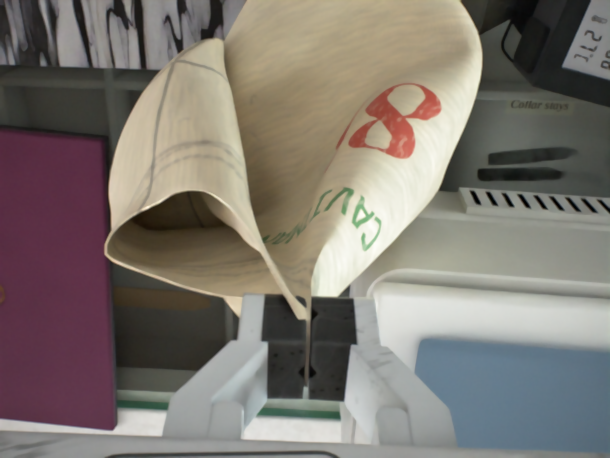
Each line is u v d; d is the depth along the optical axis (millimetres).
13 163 350
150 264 211
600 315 251
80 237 367
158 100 216
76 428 438
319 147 262
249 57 257
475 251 275
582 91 288
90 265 374
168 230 265
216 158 182
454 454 104
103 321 390
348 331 138
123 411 430
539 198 326
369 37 250
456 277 258
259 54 255
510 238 289
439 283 260
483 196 323
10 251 373
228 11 317
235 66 262
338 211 170
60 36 327
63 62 332
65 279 379
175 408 118
